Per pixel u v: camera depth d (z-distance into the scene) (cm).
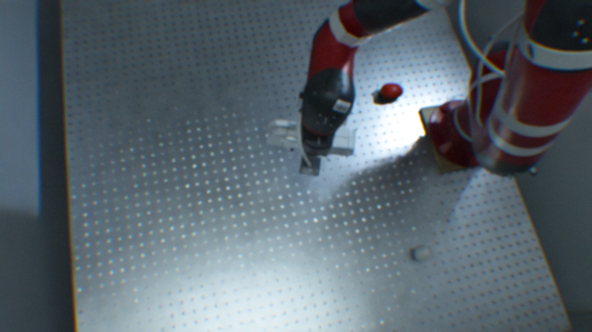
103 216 95.3
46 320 91.5
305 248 98.1
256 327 90.9
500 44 78.3
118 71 108.3
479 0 146.7
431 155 110.2
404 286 97.6
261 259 96.1
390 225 102.3
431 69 119.8
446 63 121.1
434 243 102.0
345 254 98.6
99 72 107.6
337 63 68.6
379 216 102.8
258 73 112.8
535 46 43.0
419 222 103.5
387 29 66.5
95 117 103.3
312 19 121.0
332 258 98.0
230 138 105.4
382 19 63.8
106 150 100.7
